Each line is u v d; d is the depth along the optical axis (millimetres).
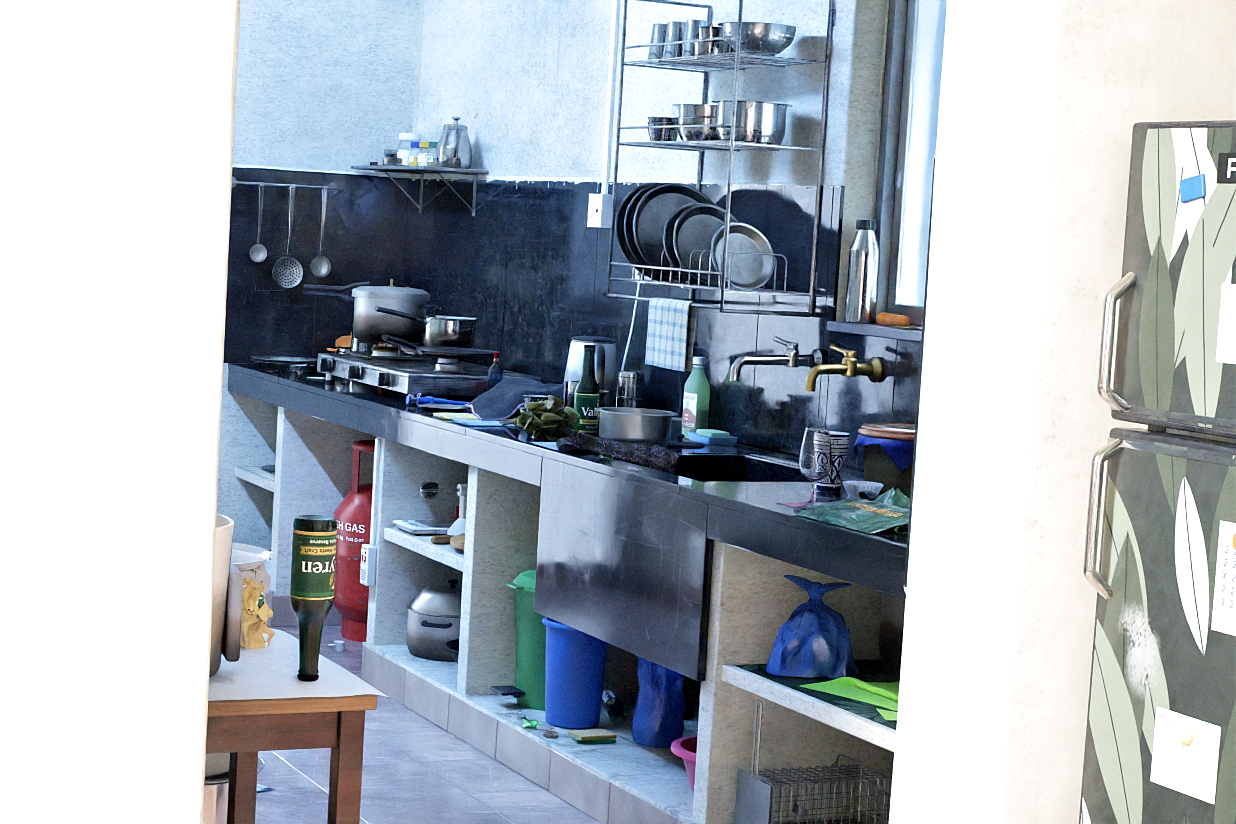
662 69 6063
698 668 4582
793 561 4255
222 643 3182
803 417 5380
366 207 7641
